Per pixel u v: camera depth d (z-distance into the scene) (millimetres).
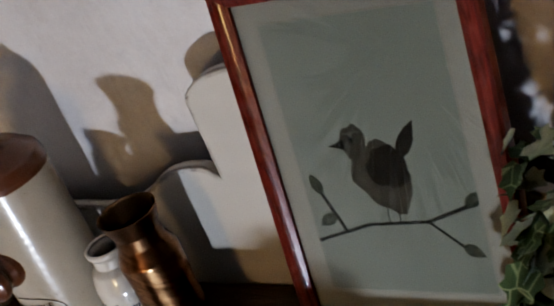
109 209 912
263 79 826
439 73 737
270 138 851
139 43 941
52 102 1058
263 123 843
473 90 728
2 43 1038
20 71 1052
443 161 769
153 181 1057
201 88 878
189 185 967
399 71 754
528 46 745
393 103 769
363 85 777
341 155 818
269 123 844
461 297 818
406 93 759
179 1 885
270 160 853
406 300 850
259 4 795
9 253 969
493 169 742
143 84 973
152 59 946
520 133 796
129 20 929
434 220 798
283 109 829
